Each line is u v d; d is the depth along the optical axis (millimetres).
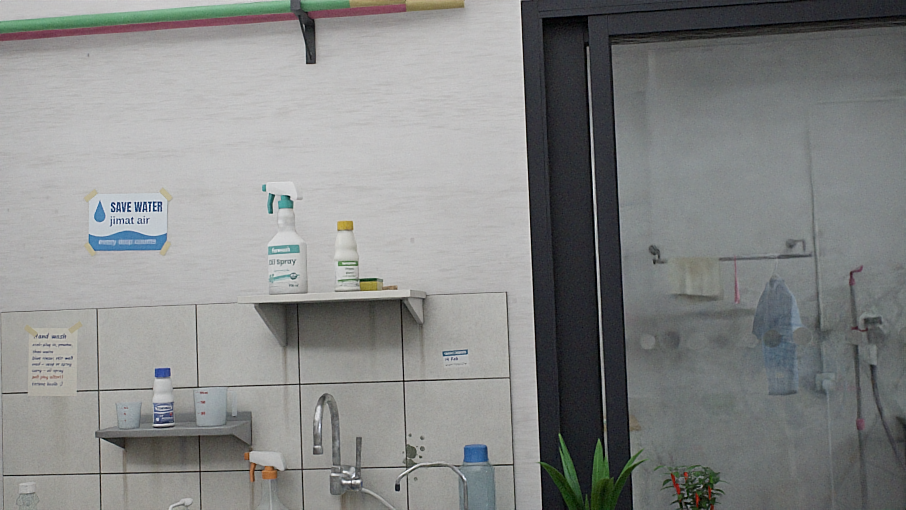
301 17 2456
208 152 2541
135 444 2517
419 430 2439
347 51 2514
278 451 2475
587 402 2467
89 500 2523
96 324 2544
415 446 2438
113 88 2578
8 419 2557
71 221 2573
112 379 2532
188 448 2501
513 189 2450
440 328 2445
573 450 2465
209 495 2489
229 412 2492
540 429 2419
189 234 2536
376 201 2487
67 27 2490
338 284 2256
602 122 2445
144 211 2551
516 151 2454
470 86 2475
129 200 2557
